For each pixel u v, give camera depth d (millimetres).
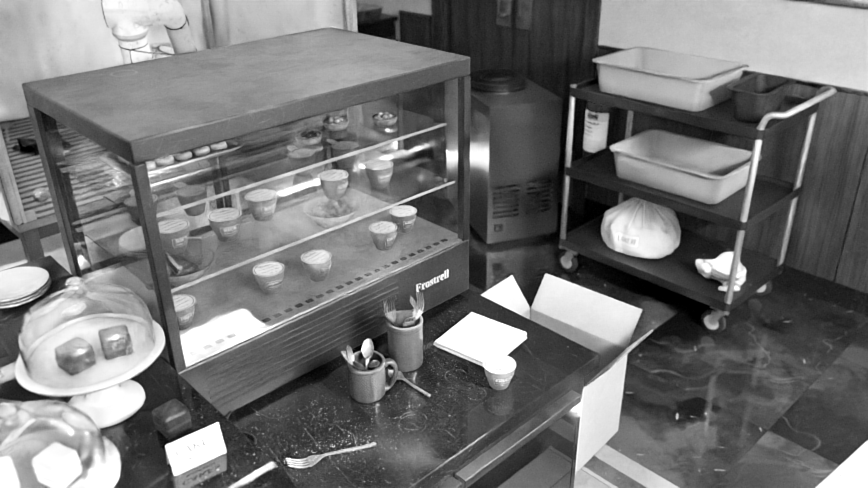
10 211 2431
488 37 4283
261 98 1513
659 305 3270
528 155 3617
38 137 1690
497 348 1836
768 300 3290
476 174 3755
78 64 3449
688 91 2865
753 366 2868
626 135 3593
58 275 1740
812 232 3222
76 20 3374
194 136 1371
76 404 1296
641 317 3187
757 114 2737
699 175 2948
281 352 1686
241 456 1197
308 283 1817
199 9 3777
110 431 1256
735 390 2741
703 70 3144
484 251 3750
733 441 2503
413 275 1913
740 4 3149
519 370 1782
